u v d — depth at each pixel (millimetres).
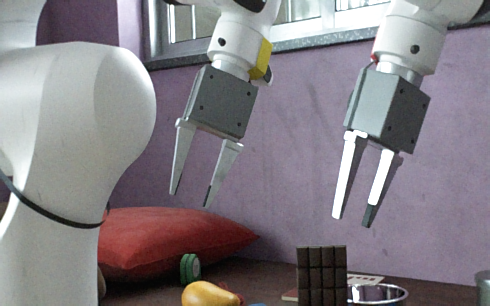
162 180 1862
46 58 535
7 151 544
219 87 959
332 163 1485
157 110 1860
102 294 1254
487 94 1248
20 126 529
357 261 1456
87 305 582
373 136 824
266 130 1605
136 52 2008
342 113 1461
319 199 1513
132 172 1947
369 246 1434
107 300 1294
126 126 528
